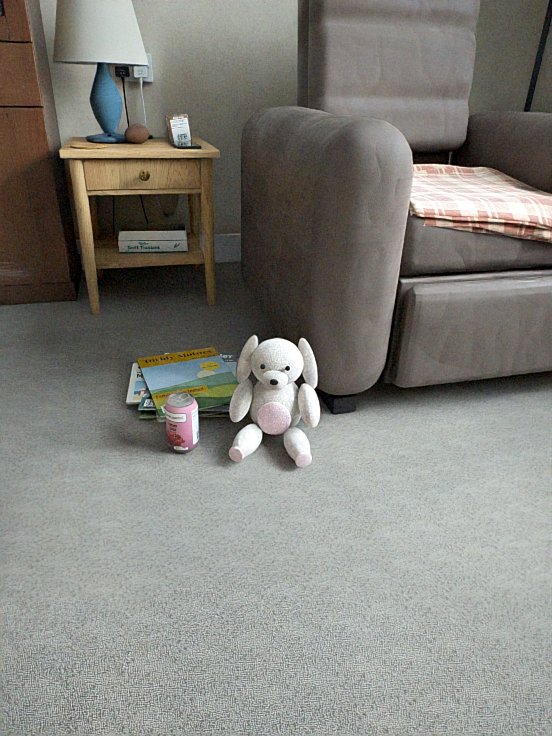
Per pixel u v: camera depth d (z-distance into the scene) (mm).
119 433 1102
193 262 1702
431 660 676
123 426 1125
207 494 943
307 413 1033
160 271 2083
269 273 1355
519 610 745
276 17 1855
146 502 920
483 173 1481
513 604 754
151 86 1855
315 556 823
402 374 1136
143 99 1868
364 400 1245
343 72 1442
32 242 1646
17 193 1571
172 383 1229
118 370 1347
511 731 603
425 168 1486
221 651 680
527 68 2172
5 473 980
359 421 1165
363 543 849
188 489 953
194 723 602
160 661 666
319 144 956
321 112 1163
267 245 1347
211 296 1747
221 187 2080
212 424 1140
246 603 744
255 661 669
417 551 837
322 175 933
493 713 620
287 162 1113
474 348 1132
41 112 1491
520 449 1087
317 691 637
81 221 1534
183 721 603
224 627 710
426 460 1046
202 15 1796
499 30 2071
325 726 602
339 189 917
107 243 1843
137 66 1767
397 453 1064
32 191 1579
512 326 1130
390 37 1436
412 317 1072
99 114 1595
